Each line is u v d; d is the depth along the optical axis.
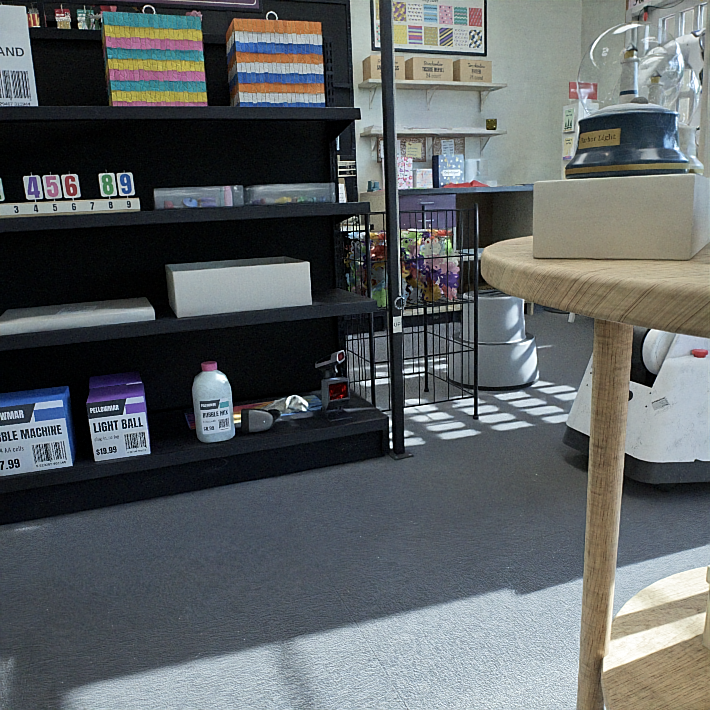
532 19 4.647
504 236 4.731
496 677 1.094
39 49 1.854
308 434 1.931
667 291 0.338
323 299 2.037
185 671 1.140
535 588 1.344
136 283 2.085
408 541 1.558
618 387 0.682
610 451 0.700
